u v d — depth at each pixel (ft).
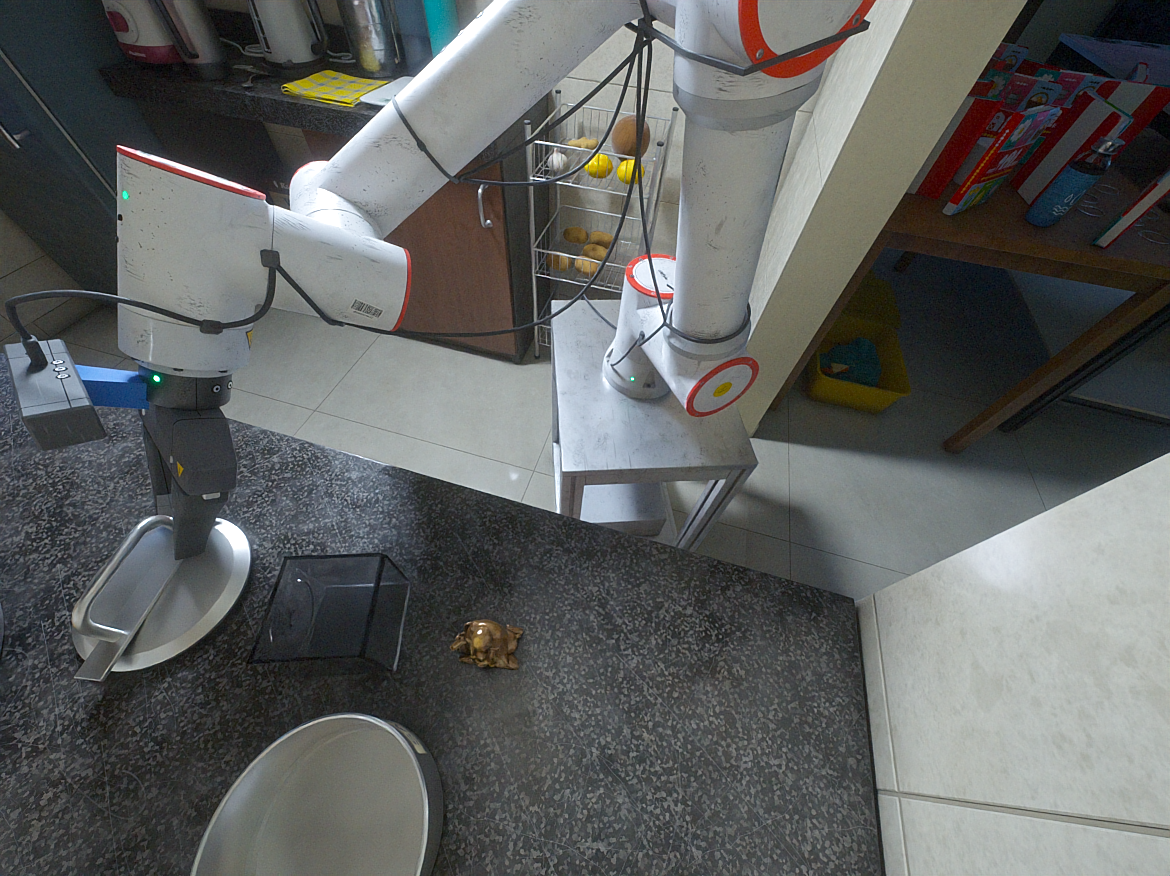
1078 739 0.700
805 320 3.748
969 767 0.869
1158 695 0.619
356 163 1.276
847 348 5.515
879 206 2.944
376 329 1.373
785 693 1.198
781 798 1.062
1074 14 7.113
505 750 1.096
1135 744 0.630
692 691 1.191
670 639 1.268
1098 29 6.864
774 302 3.700
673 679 1.207
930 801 0.940
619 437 2.429
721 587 1.365
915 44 2.325
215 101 3.867
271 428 4.900
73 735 1.078
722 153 1.177
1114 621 0.693
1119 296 5.843
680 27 1.024
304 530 1.420
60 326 5.660
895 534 4.436
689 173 1.294
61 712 1.105
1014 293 7.128
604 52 3.943
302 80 3.835
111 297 0.924
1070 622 0.755
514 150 1.384
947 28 2.250
